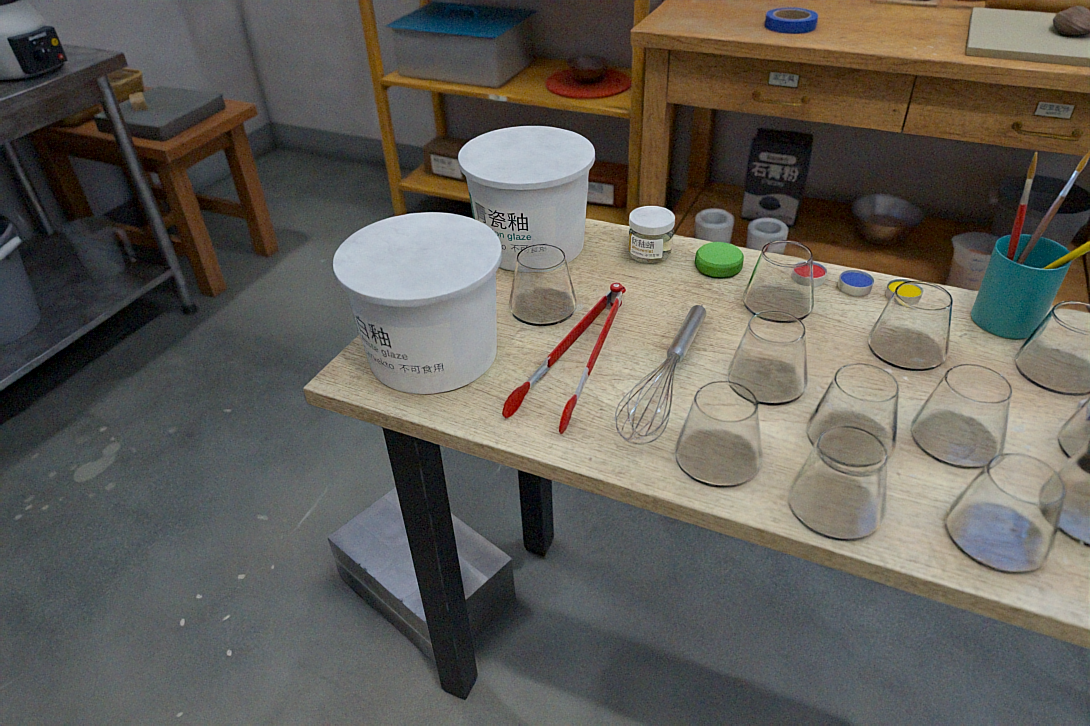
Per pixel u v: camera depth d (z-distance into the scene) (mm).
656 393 887
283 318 2335
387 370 886
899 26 1741
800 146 2165
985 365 907
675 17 1848
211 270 2392
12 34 1714
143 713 1396
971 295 1016
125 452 1913
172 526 1728
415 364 864
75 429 1984
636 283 1063
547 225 1044
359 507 1753
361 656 1469
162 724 1379
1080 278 2066
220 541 1691
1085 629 645
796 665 1428
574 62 2370
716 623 1499
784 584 1562
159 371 2157
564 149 1067
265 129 3240
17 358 1940
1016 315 921
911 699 1372
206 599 1578
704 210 2229
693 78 1839
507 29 2310
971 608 684
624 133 2624
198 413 2016
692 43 1746
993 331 947
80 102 1893
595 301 1033
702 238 2203
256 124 3188
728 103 1839
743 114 2421
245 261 2598
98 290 2172
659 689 1400
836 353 932
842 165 2388
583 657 1453
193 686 1433
